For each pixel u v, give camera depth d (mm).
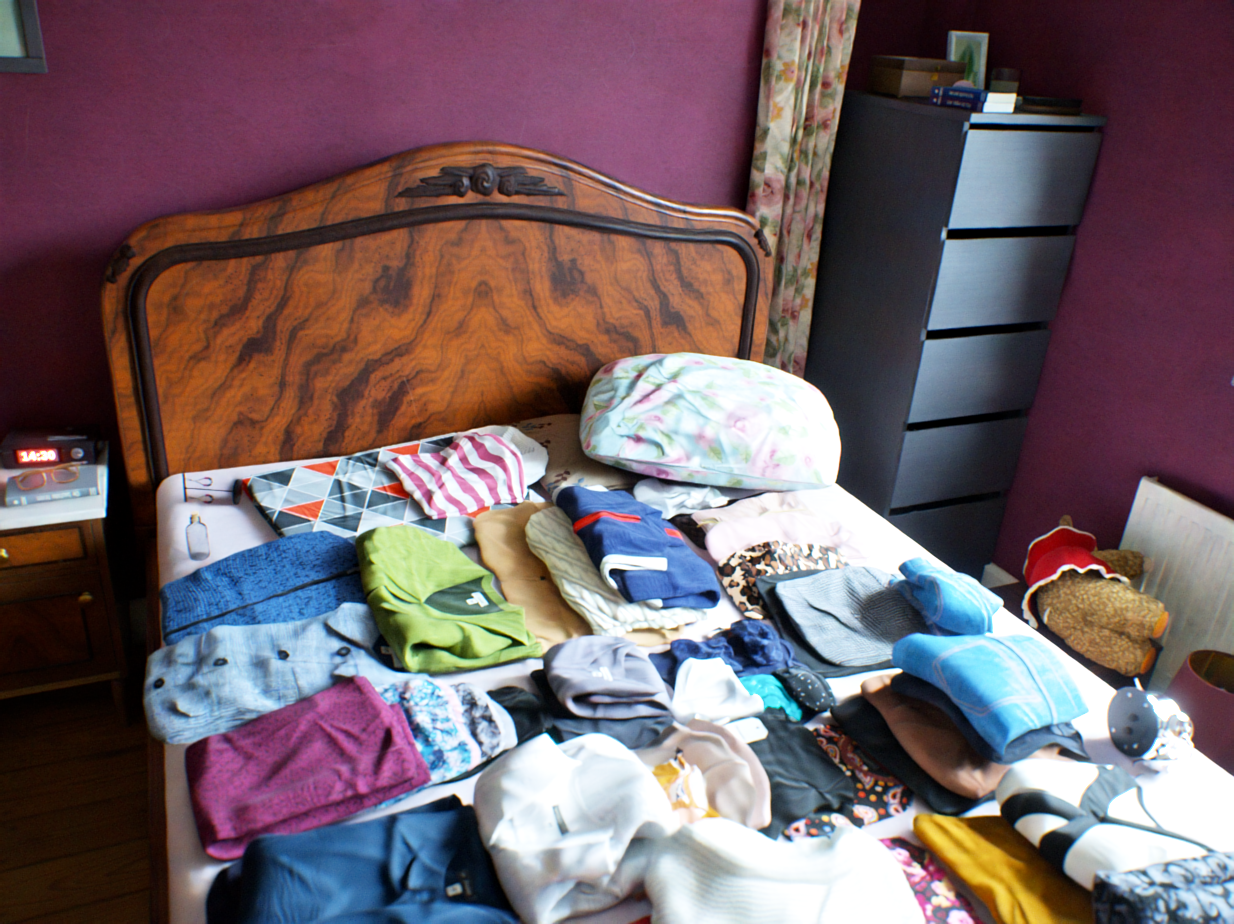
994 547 3137
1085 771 1447
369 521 2101
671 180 2783
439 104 2445
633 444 2251
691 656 1754
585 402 2448
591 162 2666
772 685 1683
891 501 2841
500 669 1709
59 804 2172
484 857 1303
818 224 2944
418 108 2429
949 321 2641
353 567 1851
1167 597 2498
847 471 3017
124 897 1966
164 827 1576
